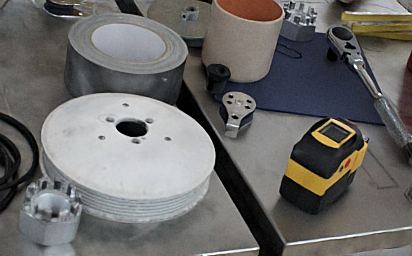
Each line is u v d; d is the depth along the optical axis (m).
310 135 0.747
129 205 0.700
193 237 0.706
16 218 0.681
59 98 0.837
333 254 0.757
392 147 0.888
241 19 0.877
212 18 0.903
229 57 0.903
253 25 0.879
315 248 0.742
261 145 0.841
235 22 0.880
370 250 0.776
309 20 1.029
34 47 0.909
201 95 0.896
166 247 0.689
